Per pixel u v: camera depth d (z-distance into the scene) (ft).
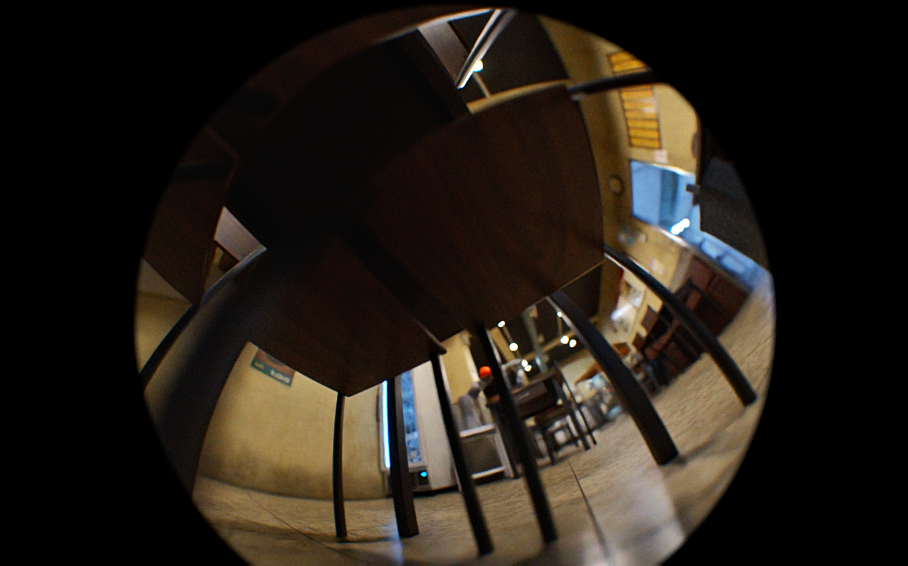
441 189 0.728
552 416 5.120
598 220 0.945
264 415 2.938
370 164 1.125
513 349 16.056
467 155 0.636
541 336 14.090
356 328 1.163
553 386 5.125
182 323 0.493
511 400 0.984
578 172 0.721
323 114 0.706
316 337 1.133
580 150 0.630
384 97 0.755
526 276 1.165
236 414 2.262
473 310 1.274
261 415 2.862
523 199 0.816
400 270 1.516
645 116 2.154
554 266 1.150
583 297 13.423
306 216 1.239
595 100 3.307
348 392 1.690
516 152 0.644
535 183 0.760
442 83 0.747
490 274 1.103
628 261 0.972
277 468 2.455
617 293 11.015
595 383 14.640
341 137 0.896
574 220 0.931
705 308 3.362
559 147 0.625
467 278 1.090
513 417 0.919
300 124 0.687
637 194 7.102
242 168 0.683
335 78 0.512
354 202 0.484
